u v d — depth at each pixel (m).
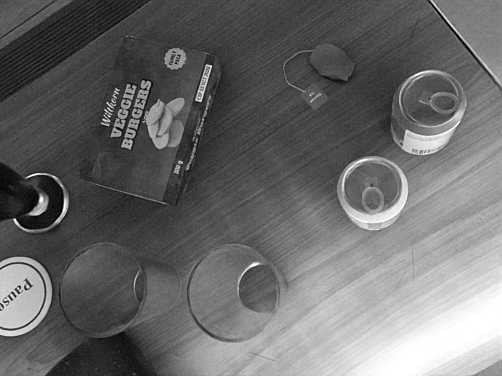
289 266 0.662
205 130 0.711
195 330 0.672
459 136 0.647
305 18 0.708
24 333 0.715
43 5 1.736
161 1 0.753
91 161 0.697
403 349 0.623
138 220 0.709
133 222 0.710
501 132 0.639
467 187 0.637
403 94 0.549
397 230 0.644
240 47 0.720
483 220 0.628
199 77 0.686
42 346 0.707
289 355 0.646
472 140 0.644
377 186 0.538
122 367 0.602
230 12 0.730
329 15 0.702
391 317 0.630
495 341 0.607
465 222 0.631
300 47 0.703
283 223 0.671
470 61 0.659
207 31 0.732
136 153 0.686
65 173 0.740
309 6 0.709
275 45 0.710
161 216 0.704
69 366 0.592
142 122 0.691
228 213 0.687
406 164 0.654
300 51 0.698
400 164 0.655
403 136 0.585
